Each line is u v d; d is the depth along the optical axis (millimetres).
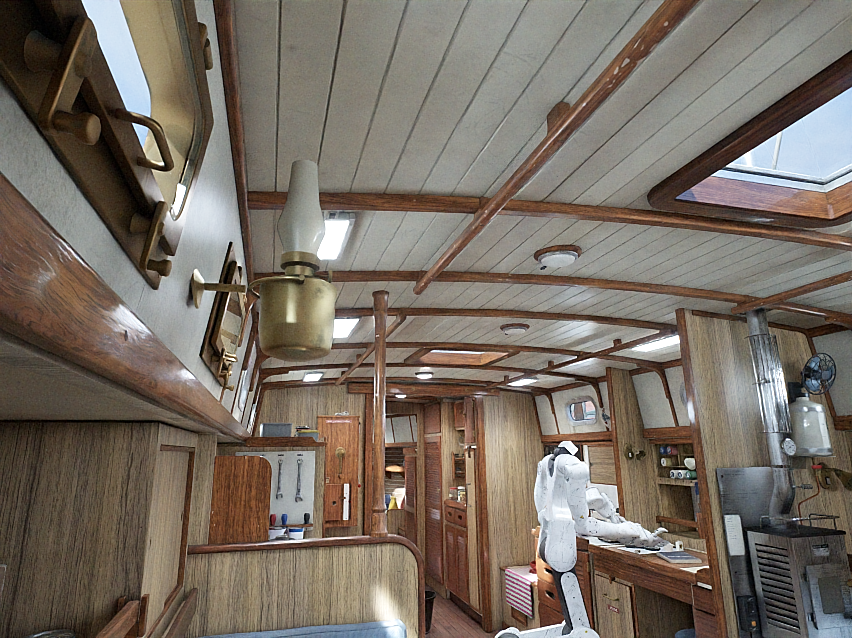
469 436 4792
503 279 1769
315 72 754
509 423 4736
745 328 2295
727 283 1911
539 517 3085
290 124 867
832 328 2275
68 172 337
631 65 714
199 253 782
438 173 1084
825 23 743
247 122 849
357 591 1642
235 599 1550
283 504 2997
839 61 819
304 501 3030
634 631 2780
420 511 6010
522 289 1976
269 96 793
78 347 349
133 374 483
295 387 4317
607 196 1245
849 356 2234
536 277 1803
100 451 1006
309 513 2993
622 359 3196
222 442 3121
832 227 1444
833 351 2294
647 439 3473
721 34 755
